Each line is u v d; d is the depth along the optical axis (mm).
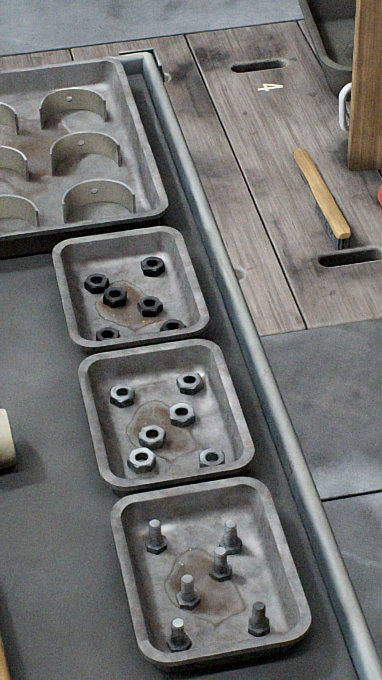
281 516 926
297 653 843
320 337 2312
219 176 2671
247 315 1055
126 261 1126
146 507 908
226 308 1090
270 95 2886
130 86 1340
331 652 843
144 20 3135
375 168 2671
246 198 2614
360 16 2463
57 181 1216
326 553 881
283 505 933
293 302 2383
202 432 981
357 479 2071
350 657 841
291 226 2546
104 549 908
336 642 849
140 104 1315
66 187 1209
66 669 839
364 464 2094
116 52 3033
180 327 1054
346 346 2294
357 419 2166
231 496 917
